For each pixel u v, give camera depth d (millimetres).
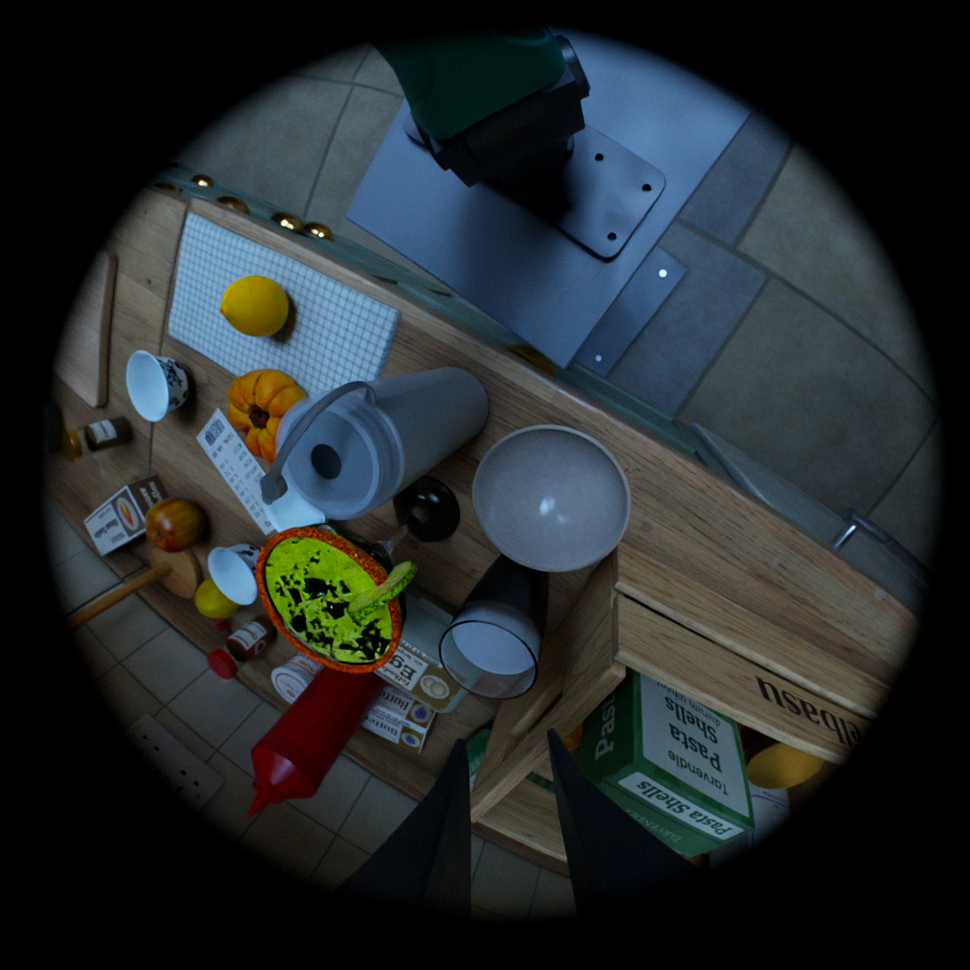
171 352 457
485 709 503
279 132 1187
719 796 214
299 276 373
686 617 304
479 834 535
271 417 403
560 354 317
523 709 364
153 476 532
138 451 538
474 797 345
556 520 369
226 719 514
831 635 347
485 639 314
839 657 351
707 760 235
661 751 222
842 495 1095
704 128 236
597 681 243
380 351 376
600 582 350
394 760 575
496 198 291
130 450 544
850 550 580
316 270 370
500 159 181
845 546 586
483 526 343
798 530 330
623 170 253
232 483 495
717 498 338
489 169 186
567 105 152
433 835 86
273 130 1189
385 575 251
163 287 429
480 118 149
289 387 396
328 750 382
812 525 578
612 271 287
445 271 320
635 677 265
